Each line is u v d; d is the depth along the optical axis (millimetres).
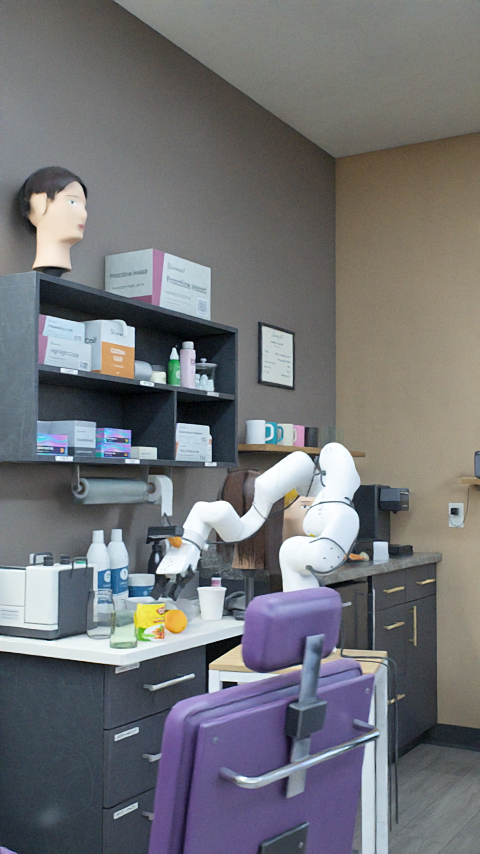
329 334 4806
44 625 2554
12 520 2833
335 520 2451
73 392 3075
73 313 3085
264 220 4240
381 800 2555
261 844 1372
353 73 3907
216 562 3776
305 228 4597
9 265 2849
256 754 1339
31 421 2589
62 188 2757
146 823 2541
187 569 2620
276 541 2902
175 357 3331
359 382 4792
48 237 2788
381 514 4501
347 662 1576
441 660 4510
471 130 4529
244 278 4072
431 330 4615
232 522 2683
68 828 2463
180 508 3607
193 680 2754
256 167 4188
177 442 3261
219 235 3902
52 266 2786
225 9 3385
